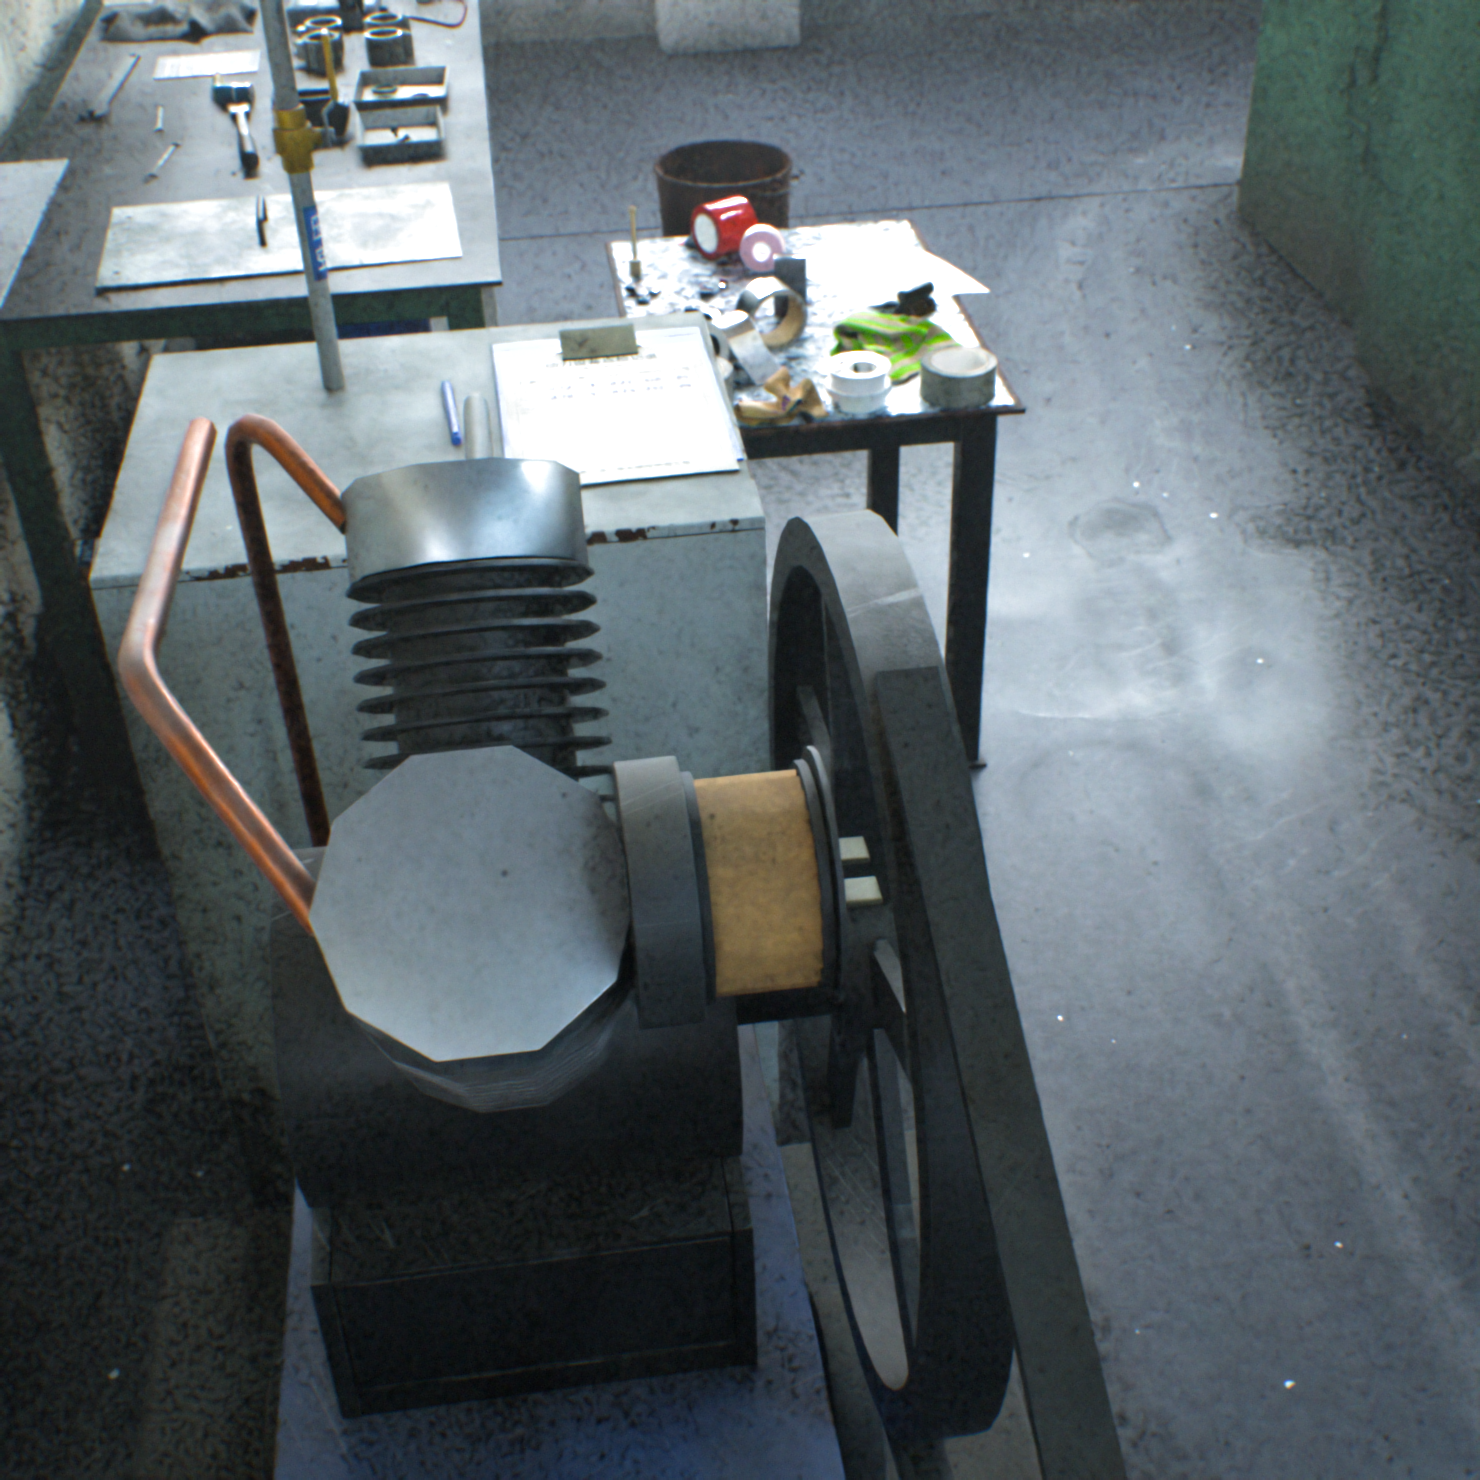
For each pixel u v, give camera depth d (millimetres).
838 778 1125
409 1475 1137
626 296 2932
